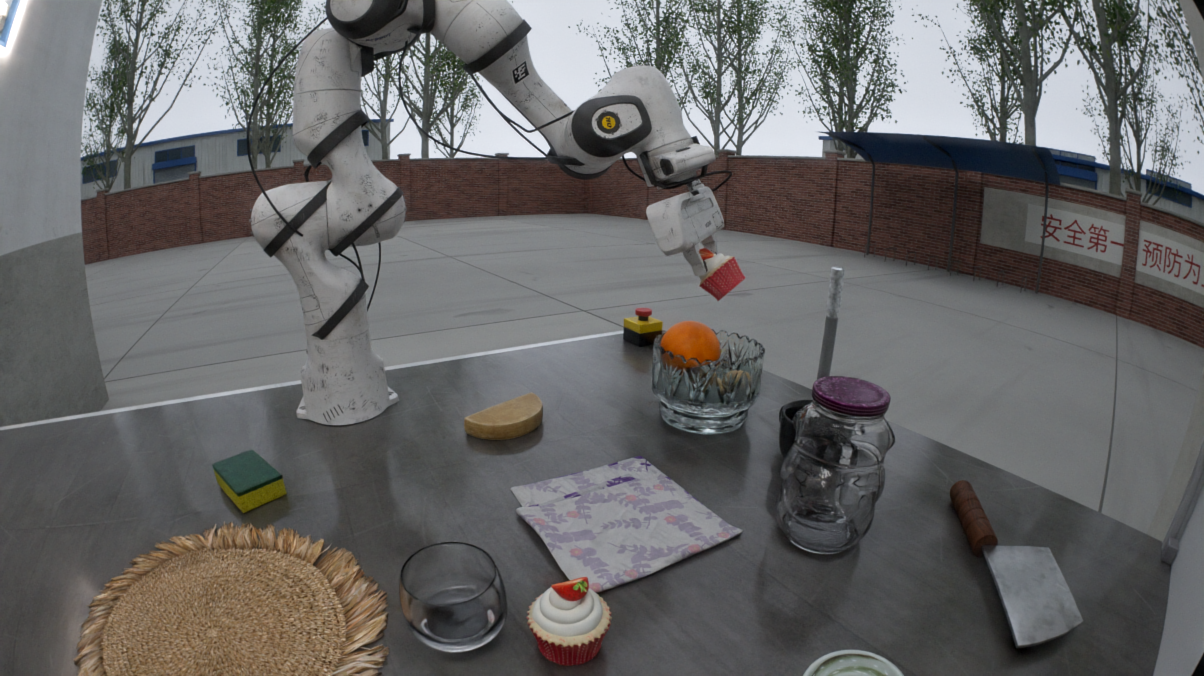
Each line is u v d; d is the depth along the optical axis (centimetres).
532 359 110.5
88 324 223.9
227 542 45.3
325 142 64.8
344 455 67.8
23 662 13.9
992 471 61.6
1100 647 24.5
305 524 51.6
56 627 22.6
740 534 54.0
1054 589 33.7
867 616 39.7
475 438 75.4
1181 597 18.6
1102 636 25.7
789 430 64.7
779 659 36.3
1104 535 40.5
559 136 75.1
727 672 35.5
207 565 40.9
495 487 62.9
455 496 60.4
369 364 80.1
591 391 94.2
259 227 65.0
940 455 68.1
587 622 36.1
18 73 87.7
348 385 76.6
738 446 74.2
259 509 52.7
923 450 70.1
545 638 35.5
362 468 64.9
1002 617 34.8
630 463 69.3
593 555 50.4
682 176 70.9
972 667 30.2
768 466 68.4
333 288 72.1
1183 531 28.1
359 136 69.8
